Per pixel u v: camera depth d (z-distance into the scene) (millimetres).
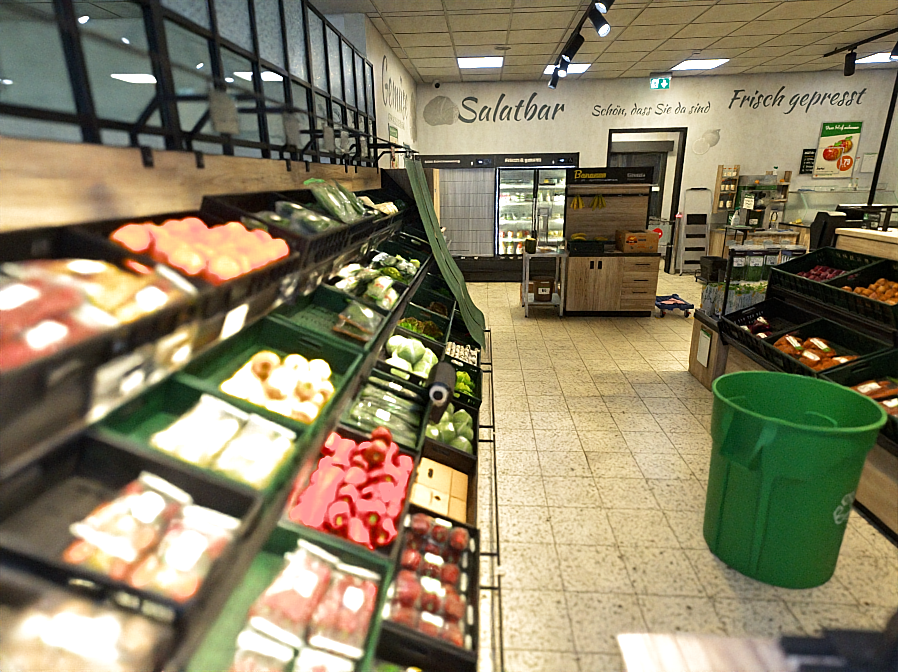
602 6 3847
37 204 1280
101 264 1214
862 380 2848
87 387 908
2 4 746
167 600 823
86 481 1102
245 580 1403
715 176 8909
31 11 790
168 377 1359
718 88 8524
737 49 6744
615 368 4838
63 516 1009
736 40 6284
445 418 3084
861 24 5748
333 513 1574
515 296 7776
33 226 1206
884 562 2422
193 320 1268
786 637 1069
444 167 8316
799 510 2141
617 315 6589
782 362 3266
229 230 1675
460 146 9019
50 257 1280
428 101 8844
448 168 8436
